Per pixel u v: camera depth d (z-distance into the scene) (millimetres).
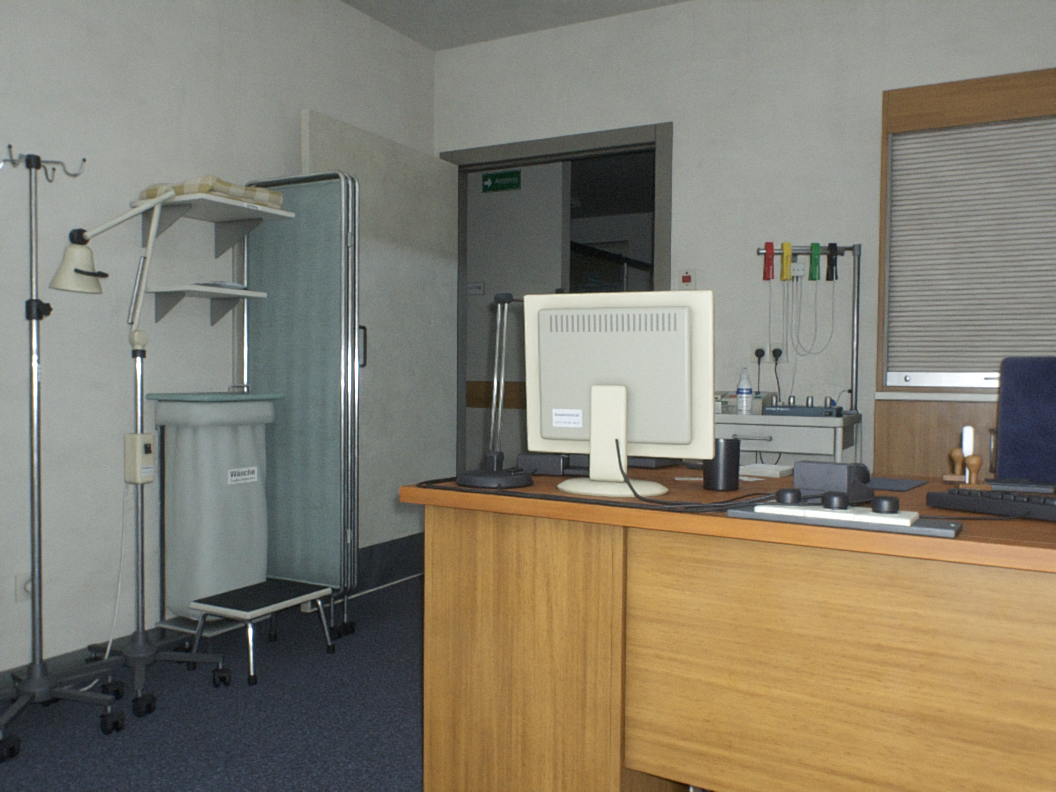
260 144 3514
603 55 4065
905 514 1310
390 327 3973
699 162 3861
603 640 1559
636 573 1541
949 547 1229
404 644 3174
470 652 1711
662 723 1521
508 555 1660
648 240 8984
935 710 1295
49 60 2758
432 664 1760
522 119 4273
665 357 1644
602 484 1655
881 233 3138
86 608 2909
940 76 3400
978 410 2969
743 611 1442
